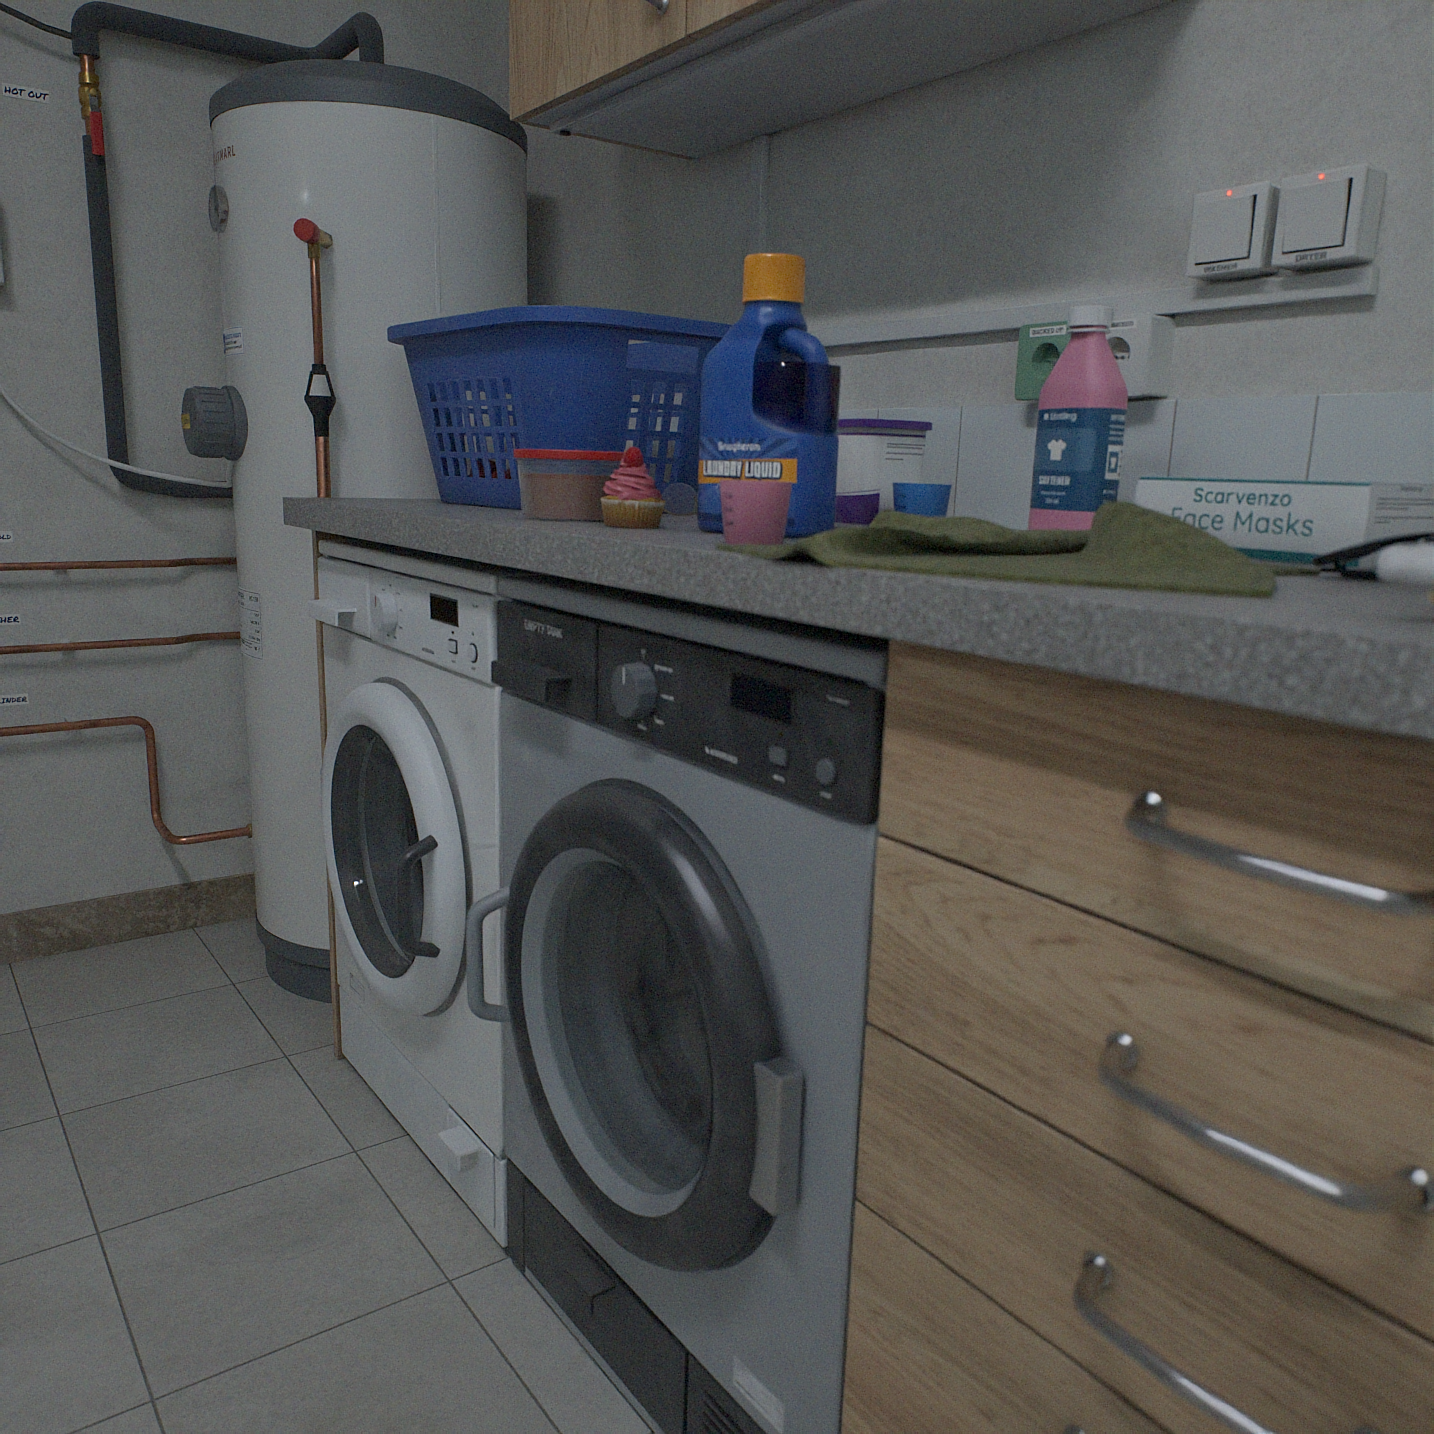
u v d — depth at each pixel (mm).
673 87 1487
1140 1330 686
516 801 1294
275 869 2118
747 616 990
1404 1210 556
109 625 2262
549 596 1179
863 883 845
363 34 1998
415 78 1840
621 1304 1216
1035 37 1316
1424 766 528
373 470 1920
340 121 1804
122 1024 2034
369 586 1581
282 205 1840
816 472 1070
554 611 1299
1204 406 1211
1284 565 859
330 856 1723
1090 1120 700
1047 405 1151
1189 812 626
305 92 1794
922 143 1497
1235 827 605
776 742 900
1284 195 1098
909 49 1365
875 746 819
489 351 1478
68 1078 1855
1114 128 1277
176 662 2346
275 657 2018
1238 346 1190
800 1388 972
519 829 1295
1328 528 923
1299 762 574
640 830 1016
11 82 2014
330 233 1838
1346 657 512
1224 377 1205
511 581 1247
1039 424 1165
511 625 1247
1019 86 1370
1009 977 739
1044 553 902
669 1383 1151
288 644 1998
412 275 1878
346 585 1652
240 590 2077
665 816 1026
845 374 1653
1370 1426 580
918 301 1530
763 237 1755
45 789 2251
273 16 2230
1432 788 526
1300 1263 601
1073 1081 707
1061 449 1138
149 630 2305
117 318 2123
